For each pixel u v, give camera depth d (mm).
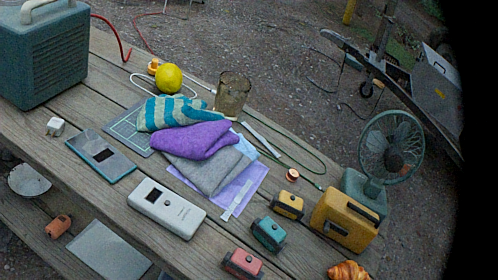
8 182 1327
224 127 763
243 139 821
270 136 864
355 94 2401
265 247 638
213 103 959
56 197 1343
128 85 1014
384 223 631
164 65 957
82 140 847
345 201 592
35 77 870
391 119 2176
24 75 847
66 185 776
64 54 898
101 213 727
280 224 672
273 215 690
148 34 2903
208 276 607
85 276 1118
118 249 1180
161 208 691
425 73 1591
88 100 967
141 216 710
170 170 791
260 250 634
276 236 608
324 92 2395
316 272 579
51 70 896
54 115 926
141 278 1104
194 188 753
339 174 758
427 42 1848
